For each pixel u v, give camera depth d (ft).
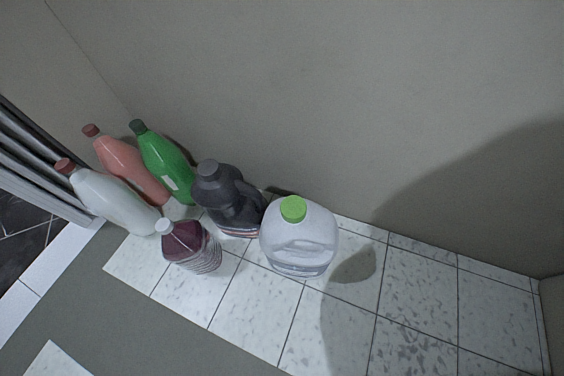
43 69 1.508
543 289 1.658
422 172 1.378
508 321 1.645
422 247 2.022
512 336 1.587
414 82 0.967
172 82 1.608
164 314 1.815
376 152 1.399
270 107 1.444
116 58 1.620
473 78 0.858
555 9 0.609
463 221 1.598
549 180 1.063
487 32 0.728
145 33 1.323
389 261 1.971
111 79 1.879
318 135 1.482
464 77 0.869
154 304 1.862
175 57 1.397
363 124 1.266
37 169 1.802
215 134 1.963
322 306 1.795
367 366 1.559
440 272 1.890
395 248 2.037
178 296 1.889
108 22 1.355
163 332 1.740
